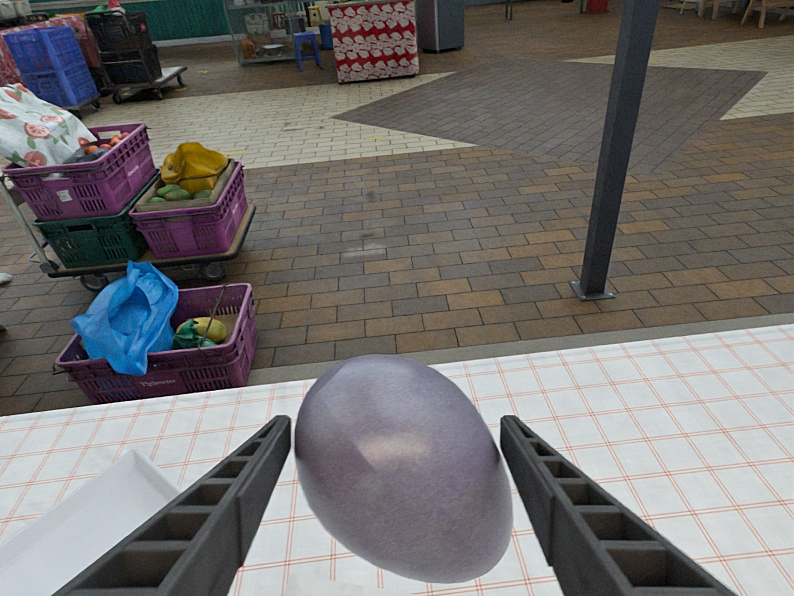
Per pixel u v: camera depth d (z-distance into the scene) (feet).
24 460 1.917
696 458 1.697
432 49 24.143
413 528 0.430
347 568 1.482
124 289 5.828
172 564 0.286
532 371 2.092
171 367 5.700
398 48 19.482
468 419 0.477
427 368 0.511
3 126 6.913
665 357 2.101
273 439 0.455
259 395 2.100
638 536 0.311
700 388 1.948
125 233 7.490
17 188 6.934
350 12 18.725
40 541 1.604
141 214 7.263
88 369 5.576
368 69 19.849
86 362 5.510
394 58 19.670
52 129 7.251
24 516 1.718
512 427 0.482
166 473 1.813
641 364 2.078
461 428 0.462
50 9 32.712
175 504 0.333
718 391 1.930
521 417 1.895
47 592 1.477
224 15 33.515
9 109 7.232
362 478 0.429
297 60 23.733
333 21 18.851
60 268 7.788
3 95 7.323
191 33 33.966
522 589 1.398
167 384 5.862
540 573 1.429
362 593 1.420
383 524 0.430
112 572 0.277
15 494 1.794
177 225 7.449
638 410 1.882
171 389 5.918
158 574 0.286
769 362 2.035
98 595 0.247
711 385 1.957
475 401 1.979
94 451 1.924
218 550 0.316
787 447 1.708
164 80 20.157
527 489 0.411
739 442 1.737
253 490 0.381
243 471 0.383
